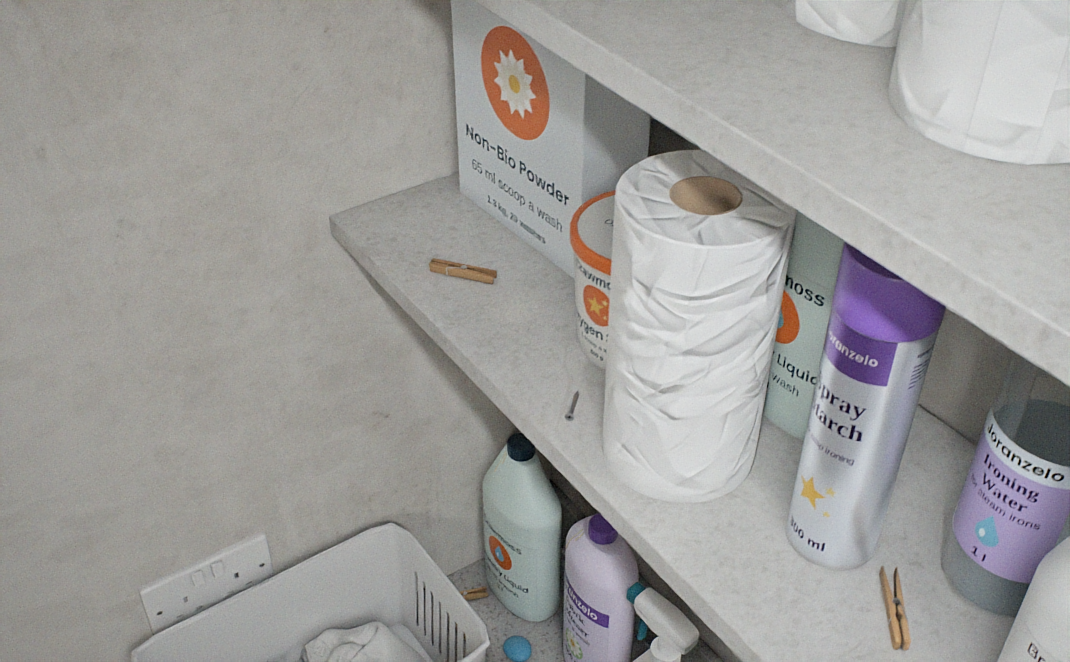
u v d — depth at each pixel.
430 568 1.351
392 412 1.332
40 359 1.033
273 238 1.107
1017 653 0.643
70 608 1.210
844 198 0.527
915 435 0.897
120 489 1.164
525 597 1.471
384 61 1.073
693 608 0.792
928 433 0.899
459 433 1.421
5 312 0.989
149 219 1.021
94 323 1.045
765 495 0.847
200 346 1.126
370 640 1.365
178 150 1.001
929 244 0.498
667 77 0.616
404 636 1.480
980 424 0.880
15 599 1.162
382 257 1.074
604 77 0.651
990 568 0.740
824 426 0.728
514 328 0.995
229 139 1.024
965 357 0.868
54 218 0.969
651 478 0.831
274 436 1.246
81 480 1.130
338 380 1.256
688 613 1.389
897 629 0.745
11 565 1.137
